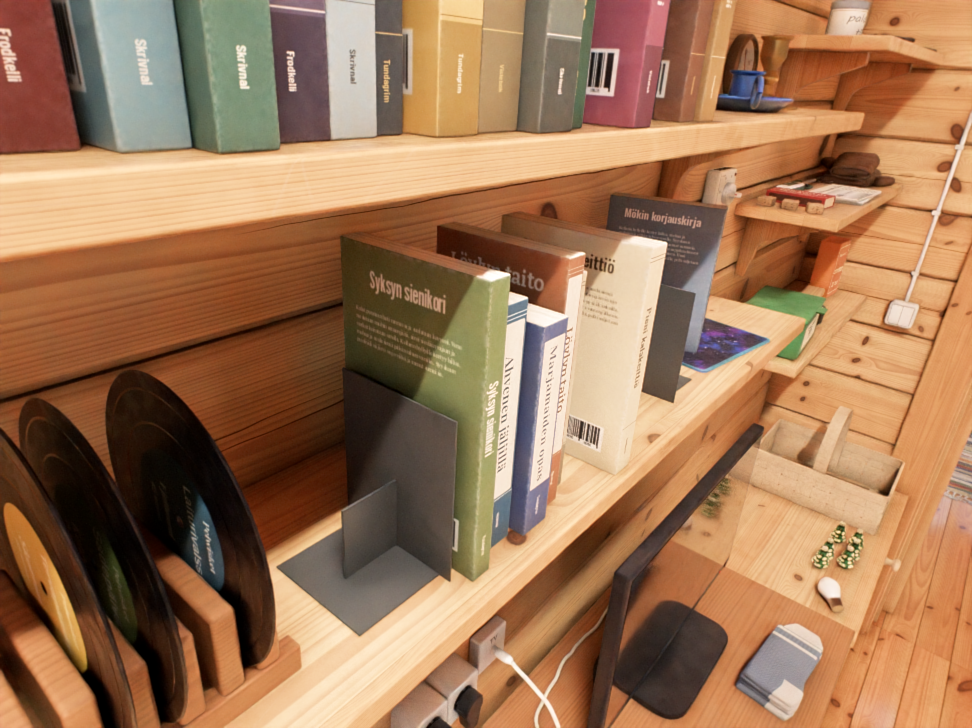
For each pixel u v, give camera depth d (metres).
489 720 1.058
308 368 0.551
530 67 0.328
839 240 1.703
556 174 0.344
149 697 0.300
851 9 1.225
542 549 0.486
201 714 0.330
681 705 1.087
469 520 0.432
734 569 1.529
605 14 0.392
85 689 0.280
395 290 0.412
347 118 0.262
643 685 1.119
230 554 0.318
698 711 1.093
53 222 0.169
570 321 0.467
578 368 0.570
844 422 1.701
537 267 0.459
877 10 1.596
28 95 0.185
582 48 0.359
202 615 0.321
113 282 0.406
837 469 1.910
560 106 0.343
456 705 0.900
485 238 0.483
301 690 0.367
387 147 0.252
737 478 1.174
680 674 1.143
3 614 0.314
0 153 0.184
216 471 0.300
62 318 0.390
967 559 2.429
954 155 1.582
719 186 1.100
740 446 1.159
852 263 1.799
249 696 0.352
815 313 1.337
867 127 1.678
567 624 1.262
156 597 0.267
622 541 1.372
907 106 1.613
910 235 1.687
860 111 1.678
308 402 0.563
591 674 1.149
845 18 1.233
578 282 0.459
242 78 0.206
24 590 0.344
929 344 1.732
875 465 1.839
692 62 0.469
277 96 0.234
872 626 2.102
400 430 0.435
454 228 0.502
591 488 0.560
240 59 0.204
